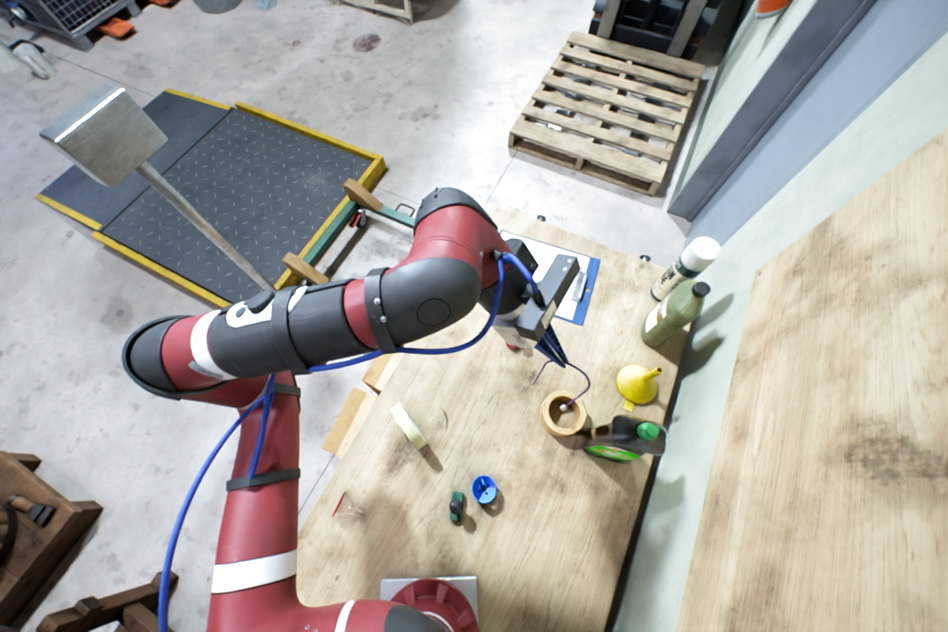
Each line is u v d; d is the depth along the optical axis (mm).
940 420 350
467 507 847
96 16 3065
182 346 429
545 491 856
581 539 815
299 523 1641
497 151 2525
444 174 2452
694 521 675
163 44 3124
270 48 3063
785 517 469
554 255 1111
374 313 351
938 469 335
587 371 968
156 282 2169
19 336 2049
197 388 478
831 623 364
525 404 938
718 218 1792
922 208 473
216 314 434
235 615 461
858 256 543
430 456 893
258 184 2359
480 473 875
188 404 1870
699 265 860
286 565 513
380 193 2400
